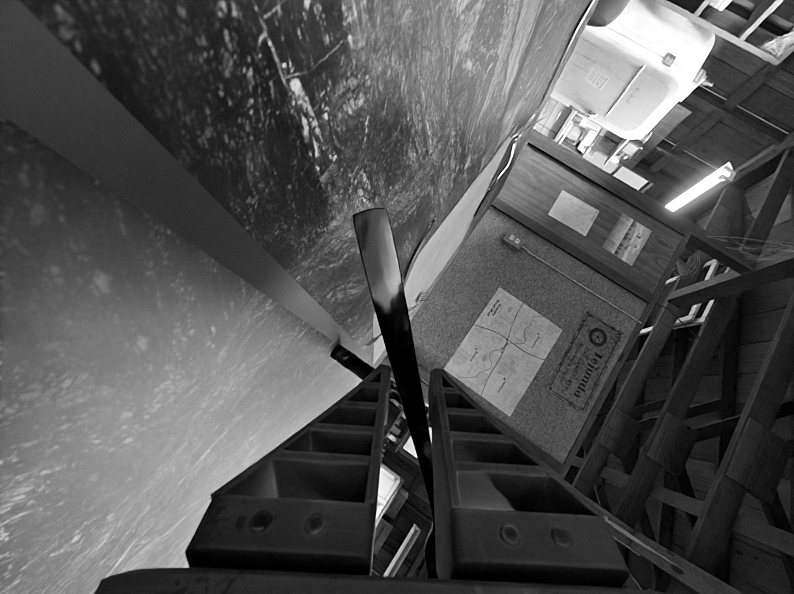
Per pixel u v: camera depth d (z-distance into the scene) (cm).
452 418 12.6
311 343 26.0
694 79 276.6
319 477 10.4
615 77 277.2
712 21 281.1
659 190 420.2
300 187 13.1
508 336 217.8
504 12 20.7
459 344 215.5
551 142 253.8
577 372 214.3
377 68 12.9
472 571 8.2
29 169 5.9
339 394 55.5
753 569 269.9
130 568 20.8
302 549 7.9
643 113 287.1
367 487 9.3
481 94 26.5
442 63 17.4
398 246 31.9
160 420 14.1
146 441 14.1
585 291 226.8
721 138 345.4
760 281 240.2
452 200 42.0
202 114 8.0
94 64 5.8
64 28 5.3
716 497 184.3
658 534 347.2
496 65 25.5
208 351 14.2
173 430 15.5
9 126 5.4
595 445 304.8
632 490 240.5
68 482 11.4
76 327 8.4
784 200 298.8
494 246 231.5
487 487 10.5
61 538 12.9
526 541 8.4
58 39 5.3
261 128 9.8
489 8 18.5
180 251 9.8
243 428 23.8
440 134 23.6
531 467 10.5
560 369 214.3
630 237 236.9
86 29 5.5
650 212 239.9
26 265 6.7
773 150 320.4
